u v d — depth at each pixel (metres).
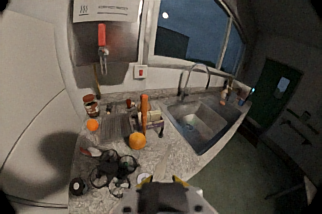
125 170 0.195
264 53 1.013
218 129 0.603
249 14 0.583
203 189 0.661
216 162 0.980
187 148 0.338
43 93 0.156
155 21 0.397
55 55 0.202
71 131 0.325
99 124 0.375
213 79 0.991
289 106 0.637
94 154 0.234
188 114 0.832
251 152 1.036
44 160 0.100
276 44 0.657
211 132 0.646
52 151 0.152
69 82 0.337
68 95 0.365
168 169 0.253
